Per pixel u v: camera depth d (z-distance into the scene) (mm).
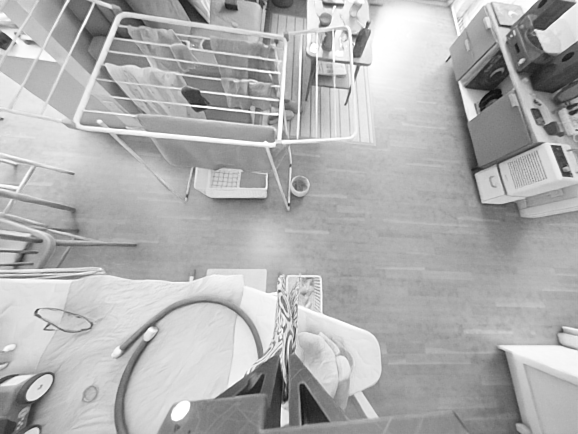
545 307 1509
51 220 1312
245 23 1410
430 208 1643
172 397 437
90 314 464
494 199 1597
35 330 446
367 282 1419
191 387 445
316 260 1423
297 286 222
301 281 1331
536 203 1625
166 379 445
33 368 427
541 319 1480
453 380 1302
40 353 436
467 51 1860
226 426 52
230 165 885
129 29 695
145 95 748
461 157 1827
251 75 846
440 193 1694
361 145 1746
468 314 1432
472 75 1846
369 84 1959
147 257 1311
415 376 1284
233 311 496
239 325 490
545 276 1581
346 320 1333
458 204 1683
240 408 55
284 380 91
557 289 1561
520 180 1429
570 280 1595
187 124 618
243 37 1369
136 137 1540
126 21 1012
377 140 1780
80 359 438
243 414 54
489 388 1312
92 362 439
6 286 463
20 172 1376
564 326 1484
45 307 459
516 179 1454
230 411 55
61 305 463
